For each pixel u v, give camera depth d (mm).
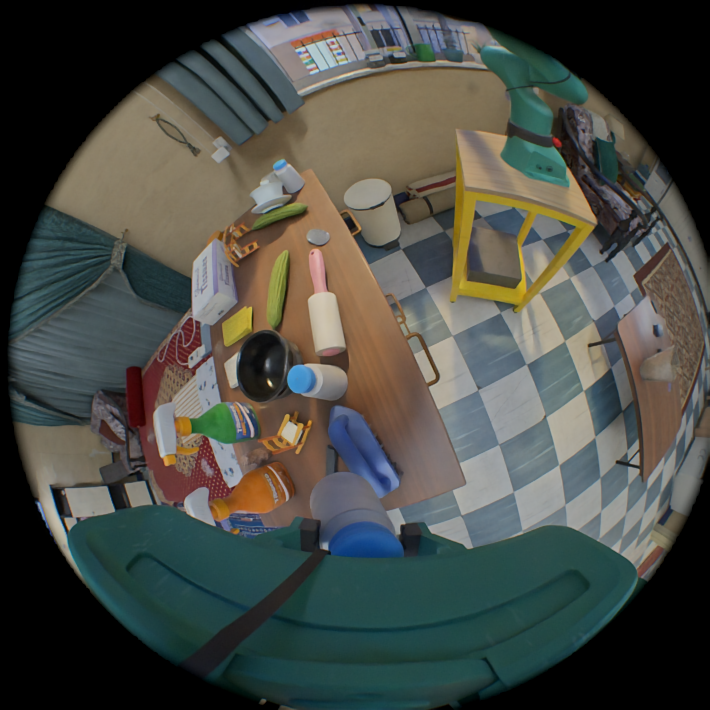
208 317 476
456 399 1010
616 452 637
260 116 358
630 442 596
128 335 998
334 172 869
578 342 836
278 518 383
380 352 371
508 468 878
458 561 54
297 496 377
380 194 862
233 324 466
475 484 916
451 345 1051
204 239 889
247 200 820
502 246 793
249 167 651
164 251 778
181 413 996
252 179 721
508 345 966
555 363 874
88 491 724
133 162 232
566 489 736
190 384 953
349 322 394
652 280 556
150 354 1333
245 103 269
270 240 494
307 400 397
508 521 817
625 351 491
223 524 1322
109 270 491
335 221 442
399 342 364
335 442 285
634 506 426
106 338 808
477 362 1004
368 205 884
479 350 1008
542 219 951
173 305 1030
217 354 490
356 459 274
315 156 738
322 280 386
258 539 71
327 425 380
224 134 424
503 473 882
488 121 597
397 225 1108
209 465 883
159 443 211
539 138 200
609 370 740
